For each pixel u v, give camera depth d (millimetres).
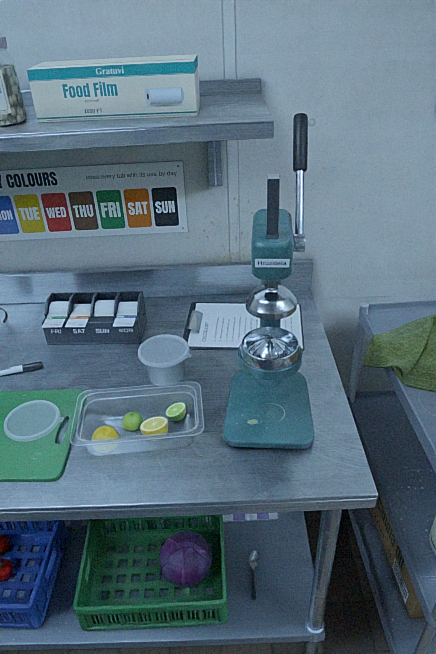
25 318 1491
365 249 1505
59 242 1475
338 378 1217
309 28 1180
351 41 1196
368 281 1567
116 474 1008
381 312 1531
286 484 972
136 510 958
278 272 882
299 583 1471
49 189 1382
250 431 1053
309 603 1421
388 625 1454
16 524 1595
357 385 1803
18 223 1435
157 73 1020
